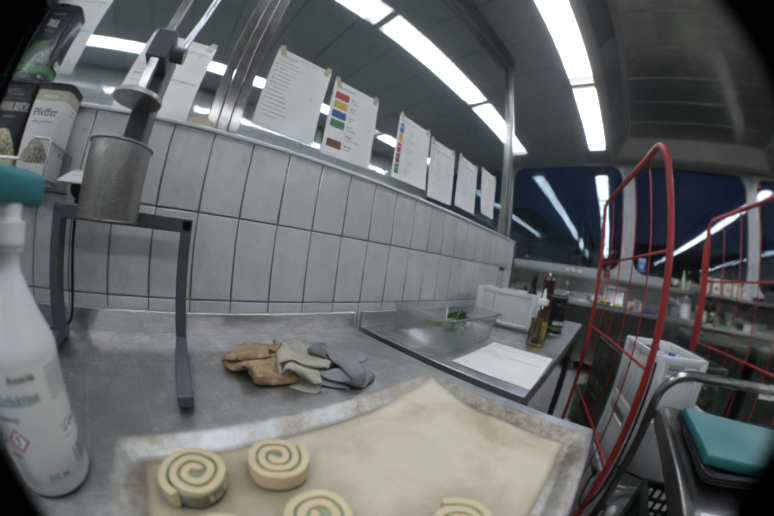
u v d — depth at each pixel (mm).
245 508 147
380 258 907
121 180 228
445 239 1158
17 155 134
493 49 1588
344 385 430
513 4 1167
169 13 1153
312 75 731
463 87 2367
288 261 681
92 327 322
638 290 2606
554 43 1387
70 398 151
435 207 1085
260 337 580
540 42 1448
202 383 326
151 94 234
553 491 194
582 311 2693
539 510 172
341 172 757
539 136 2963
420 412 371
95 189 199
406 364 578
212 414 266
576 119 2302
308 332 691
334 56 2116
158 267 452
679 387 403
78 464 80
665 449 223
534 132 2905
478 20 1351
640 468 416
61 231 227
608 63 1386
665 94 1433
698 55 754
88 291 333
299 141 3696
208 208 519
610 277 2938
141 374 280
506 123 1799
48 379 78
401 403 390
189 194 482
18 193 60
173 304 482
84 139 279
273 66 636
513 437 310
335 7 1460
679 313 1887
